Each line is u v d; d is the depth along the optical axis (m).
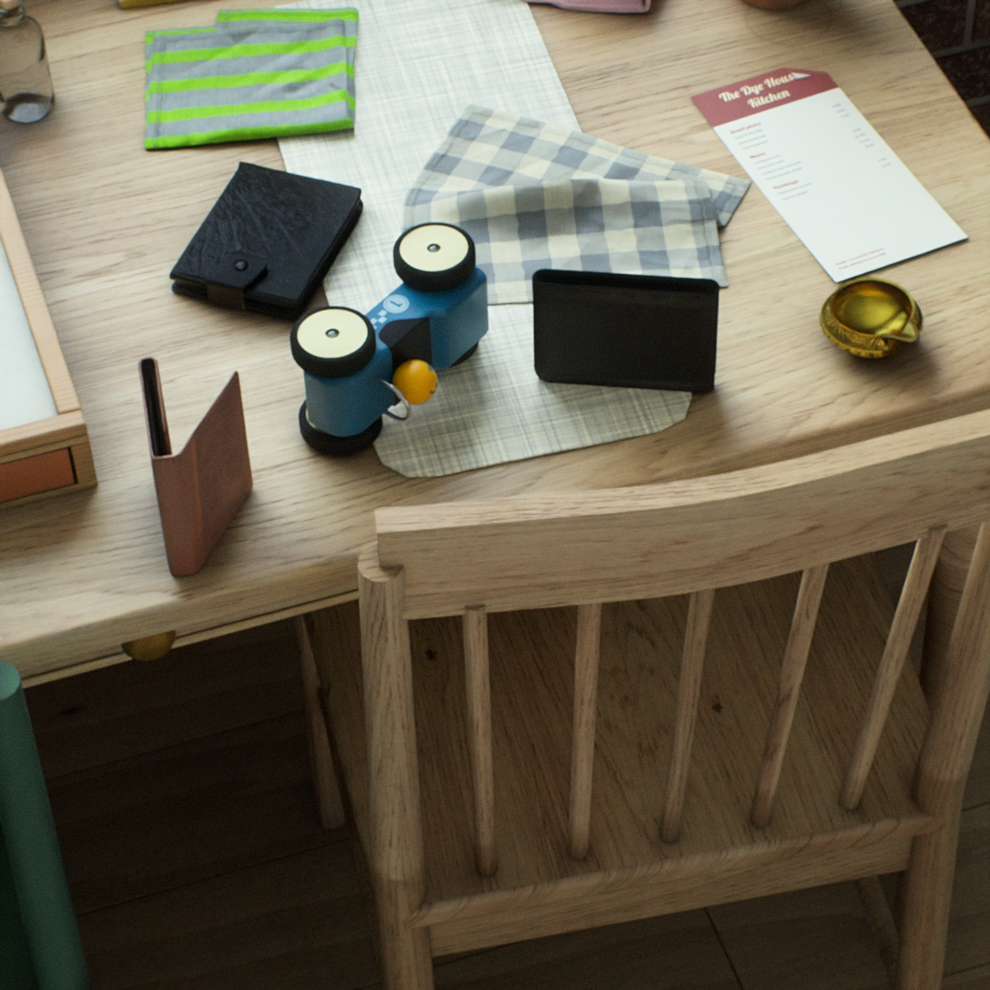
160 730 2.591
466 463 1.791
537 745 2.000
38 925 1.748
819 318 1.847
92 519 1.770
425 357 1.803
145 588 1.731
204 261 1.899
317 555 1.746
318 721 2.393
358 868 2.238
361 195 1.938
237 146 2.002
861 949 2.415
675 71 2.044
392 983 1.969
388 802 1.790
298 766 2.560
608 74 2.044
